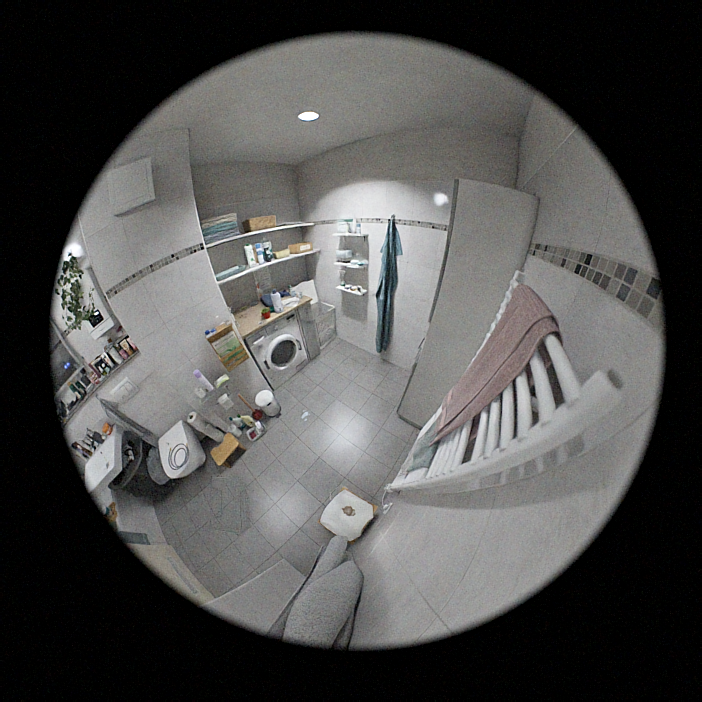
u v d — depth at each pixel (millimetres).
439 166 737
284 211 1542
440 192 859
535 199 262
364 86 242
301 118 461
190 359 862
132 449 434
